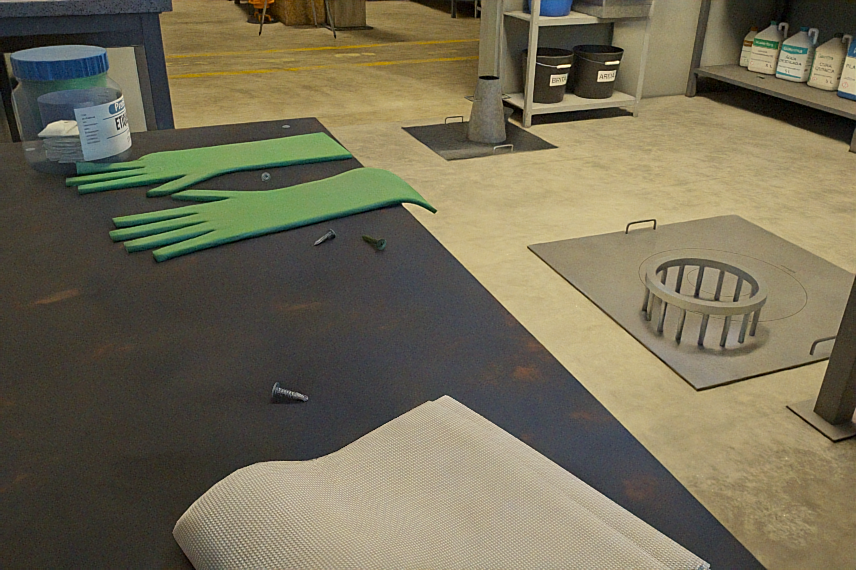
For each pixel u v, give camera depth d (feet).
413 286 1.921
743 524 4.722
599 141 12.278
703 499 4.916
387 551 1.025
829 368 5.537
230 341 1.672
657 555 1.115
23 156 2.839
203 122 13.020
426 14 25.758
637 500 1.242
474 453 1.308
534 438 1.382
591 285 7.571
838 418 5.572
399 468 1.273
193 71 16.833
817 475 5.137
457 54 19.099
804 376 6.216
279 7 23.555
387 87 15.632
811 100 12.524
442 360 1.613
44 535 1.158
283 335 1.698
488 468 1.273
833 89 13.126
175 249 2.065
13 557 1.119
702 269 7.276
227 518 1.089
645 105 14.509
